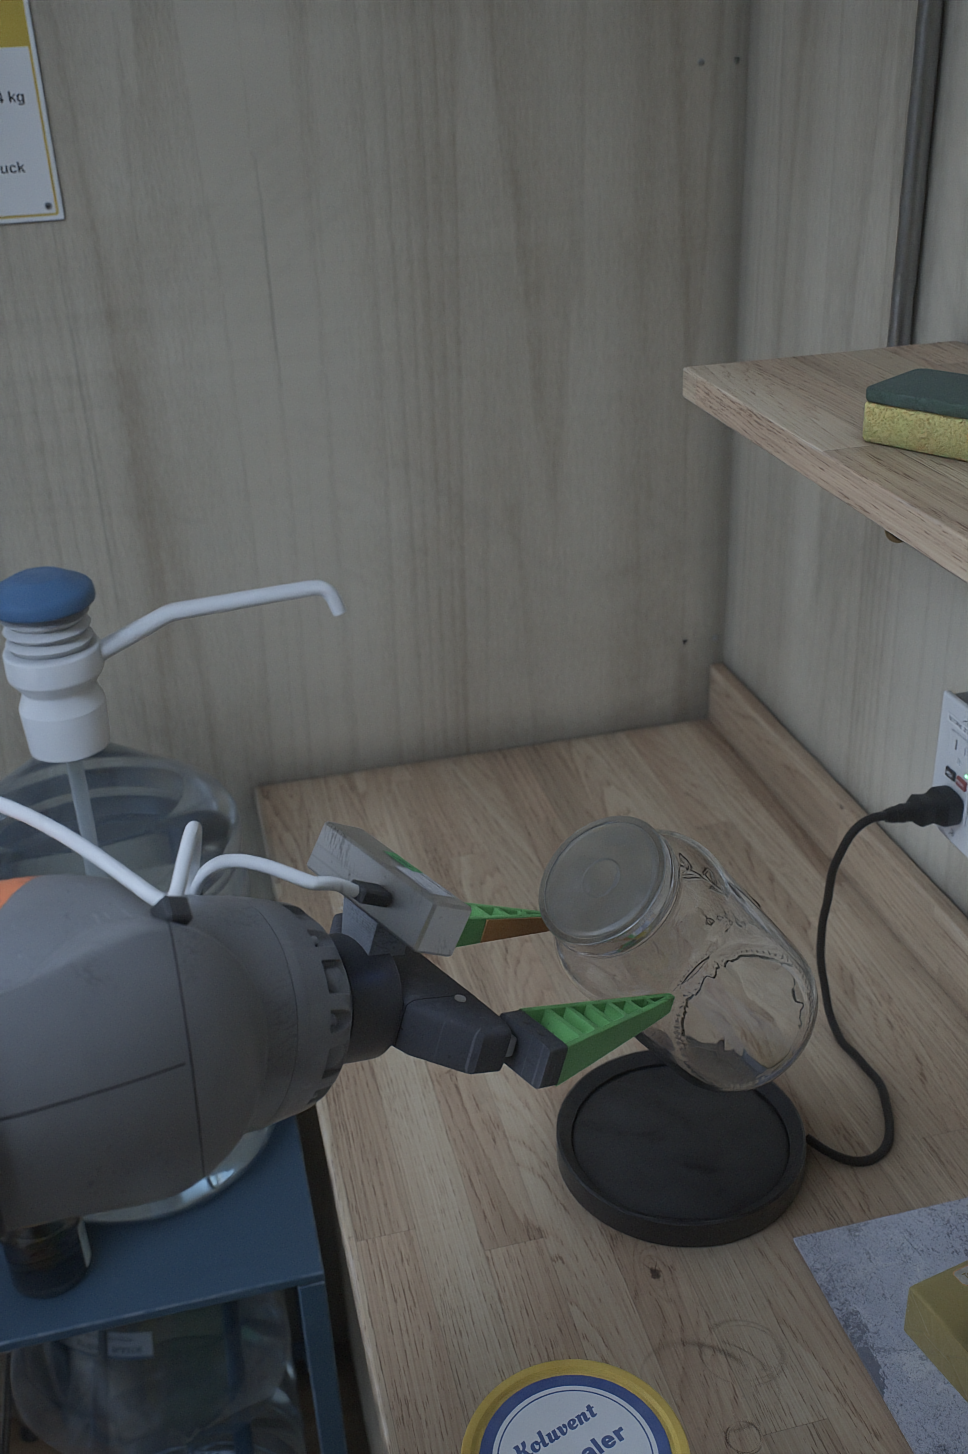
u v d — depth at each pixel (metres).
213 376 1.352
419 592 1.503
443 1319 0.917
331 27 1.245
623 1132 1.039
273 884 1.395
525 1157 1.042
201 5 1.213
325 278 1.338
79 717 1.179
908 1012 1.172
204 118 1.252
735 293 1.443
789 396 0.935
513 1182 1.020
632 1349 0.891
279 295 1.334
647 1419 0.726
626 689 1.619
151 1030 0.492
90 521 1.385
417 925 0.623
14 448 1.337
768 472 1.436
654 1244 0.965
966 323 1.051
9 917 0.523
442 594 1.511
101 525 1.389
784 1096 1.057
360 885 0.628
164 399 1.351
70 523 1.381
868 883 1.305
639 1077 1.091
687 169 1.376
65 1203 0.476
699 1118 1.049
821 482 0.828
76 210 1.260
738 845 1.409
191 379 1.349
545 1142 1.055
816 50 1.213
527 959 1.255
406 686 1.548
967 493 0.746
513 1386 0.746
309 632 1.492
